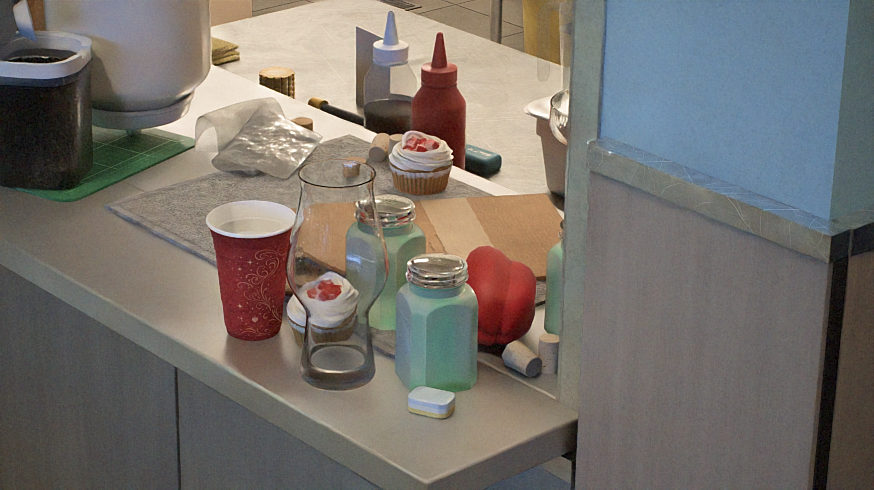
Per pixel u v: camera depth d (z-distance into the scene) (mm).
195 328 1977
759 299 1624
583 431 1815
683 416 1719
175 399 2301
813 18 1543
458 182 2304
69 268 2095
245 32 3072
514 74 2923
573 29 1725
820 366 1598
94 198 2259
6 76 2214
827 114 1556
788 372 1621
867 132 1578
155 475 2372
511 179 2572
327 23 3116
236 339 1958
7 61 2215
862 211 1596
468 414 1832
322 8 3182
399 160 2263
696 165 1666
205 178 2304
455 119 2440
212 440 2264
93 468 2475
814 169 1578
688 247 1667
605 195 1722
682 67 1651
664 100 1675
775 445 1651
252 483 2227
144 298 2035
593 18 1704
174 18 2304
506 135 2708
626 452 1781
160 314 2004
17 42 2290
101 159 2353
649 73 1679
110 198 2260
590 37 1712
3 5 2224
